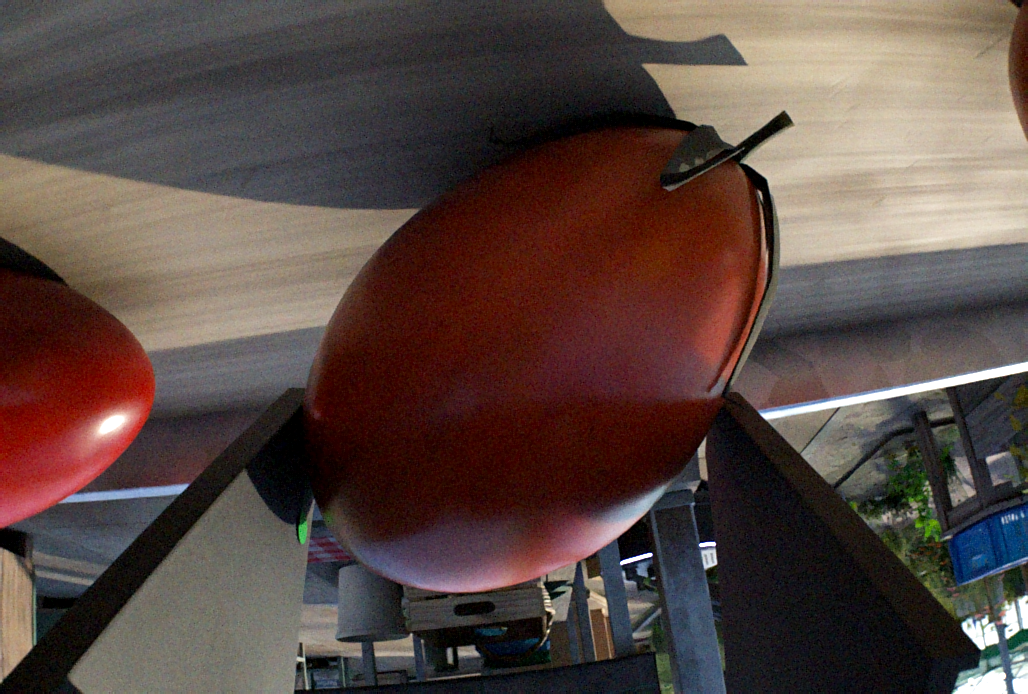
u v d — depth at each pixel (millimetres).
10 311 100
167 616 59
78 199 103
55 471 106
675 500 1729
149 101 89
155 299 130
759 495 89
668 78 100
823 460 2670
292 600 98
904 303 171
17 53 76
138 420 120
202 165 102
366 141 104
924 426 2325
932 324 178
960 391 2023
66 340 106
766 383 174
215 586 71
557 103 102
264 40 85
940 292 168
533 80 98
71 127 90
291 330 147
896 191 129
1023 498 1905
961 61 98
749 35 93
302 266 129
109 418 112
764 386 173
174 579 61
